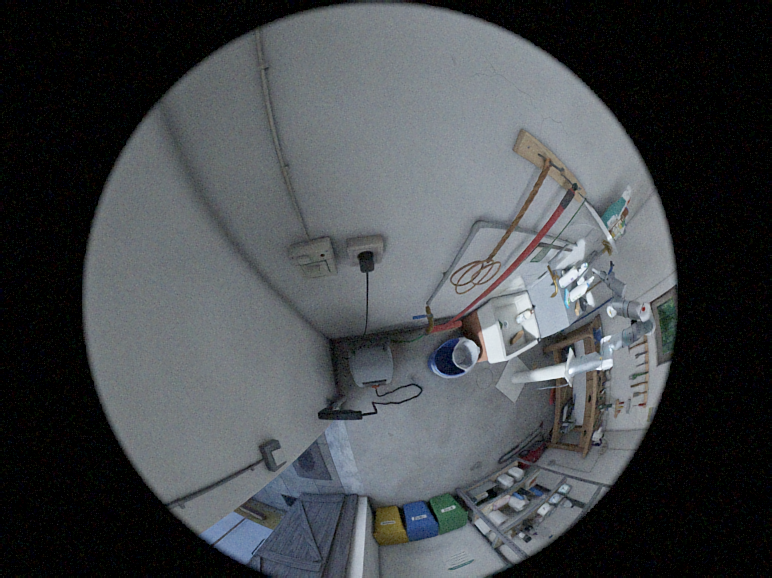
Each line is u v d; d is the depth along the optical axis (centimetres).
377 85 9.1
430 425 119.6
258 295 44.9
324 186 27.2
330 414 58.0
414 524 39.4
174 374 8.8
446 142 19.9
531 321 106.4
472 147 19.9
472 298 103.9
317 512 45.6
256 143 13.2
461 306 115.7
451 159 23.6
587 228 33.3
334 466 99.3
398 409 126.2
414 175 27.7
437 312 117.5
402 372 138.7
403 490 86.9
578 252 59.1
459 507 47.8
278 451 25.5
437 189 31.2
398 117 15.5
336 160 22.4
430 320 88.2
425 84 8.4
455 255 56.4
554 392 115.9
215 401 16.6
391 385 134.3
